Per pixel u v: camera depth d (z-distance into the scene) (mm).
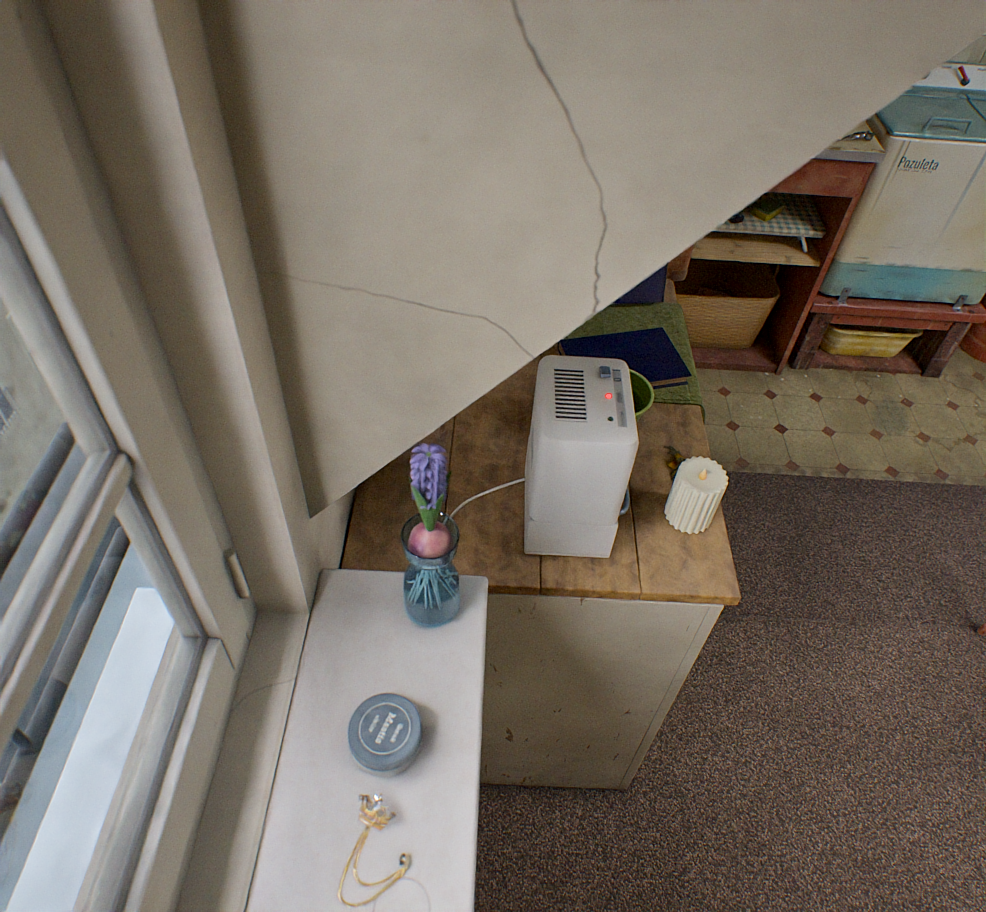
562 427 965
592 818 1684
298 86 530
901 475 2437
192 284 570
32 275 440
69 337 478
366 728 805
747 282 2867
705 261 2862
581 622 1173
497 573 1116
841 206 2281
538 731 1493
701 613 1146
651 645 1223
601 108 537
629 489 1247
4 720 427
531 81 524
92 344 485
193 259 554
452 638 921
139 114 475
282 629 915
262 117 546
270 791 792
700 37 501
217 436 695
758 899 1597
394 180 580
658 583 1122
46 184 425
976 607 2121
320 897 729
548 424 968
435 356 711
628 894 1588
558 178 577
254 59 517
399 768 800
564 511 1056
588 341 1440
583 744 1537
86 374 501
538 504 1048
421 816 784
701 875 1621
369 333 692
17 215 414
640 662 1268
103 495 530
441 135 554
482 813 1676
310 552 918
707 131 547
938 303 2581
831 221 2343
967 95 2326
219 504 766
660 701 1379
